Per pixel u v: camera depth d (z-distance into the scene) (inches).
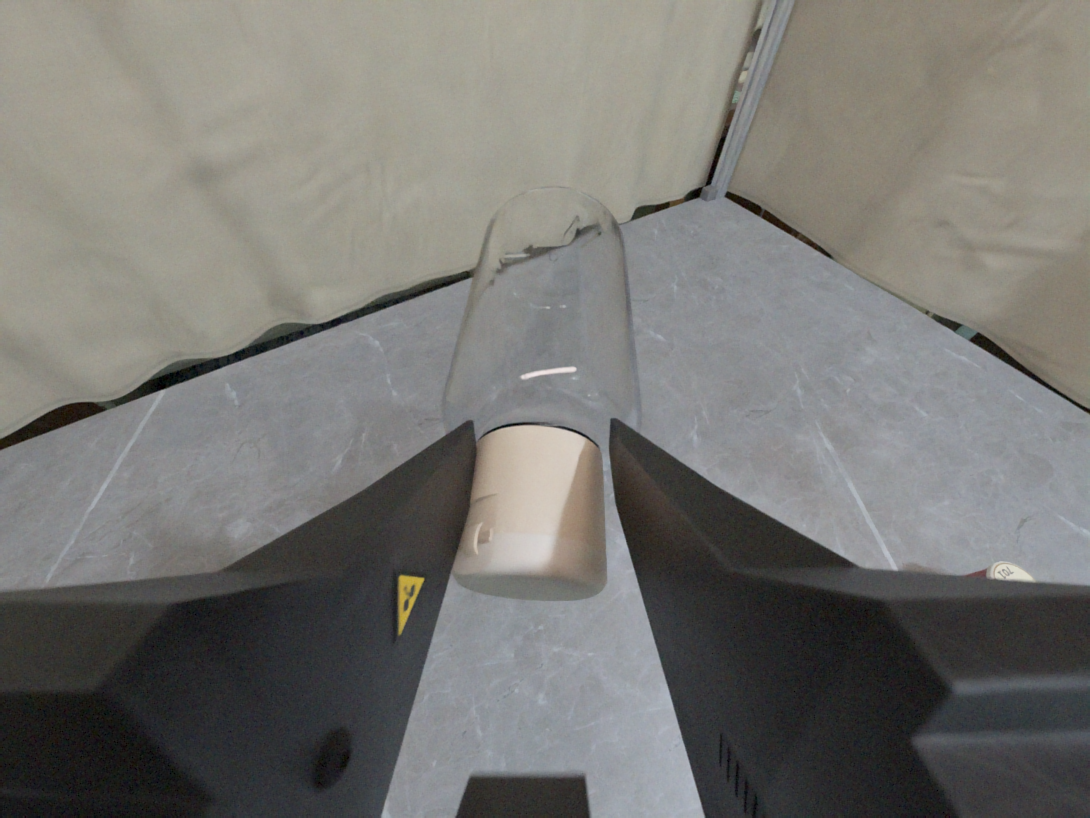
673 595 2.60
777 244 22.86
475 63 14.72
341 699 1.99
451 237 19.44
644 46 17.42
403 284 19.98
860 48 17.98
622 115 19.50
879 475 14.33
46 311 13.23
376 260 18.51
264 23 11.54
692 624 2.35
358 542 2.19
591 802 9.30
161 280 14.38
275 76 12.40
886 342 18.30
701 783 2.40
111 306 14.64
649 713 10.30
